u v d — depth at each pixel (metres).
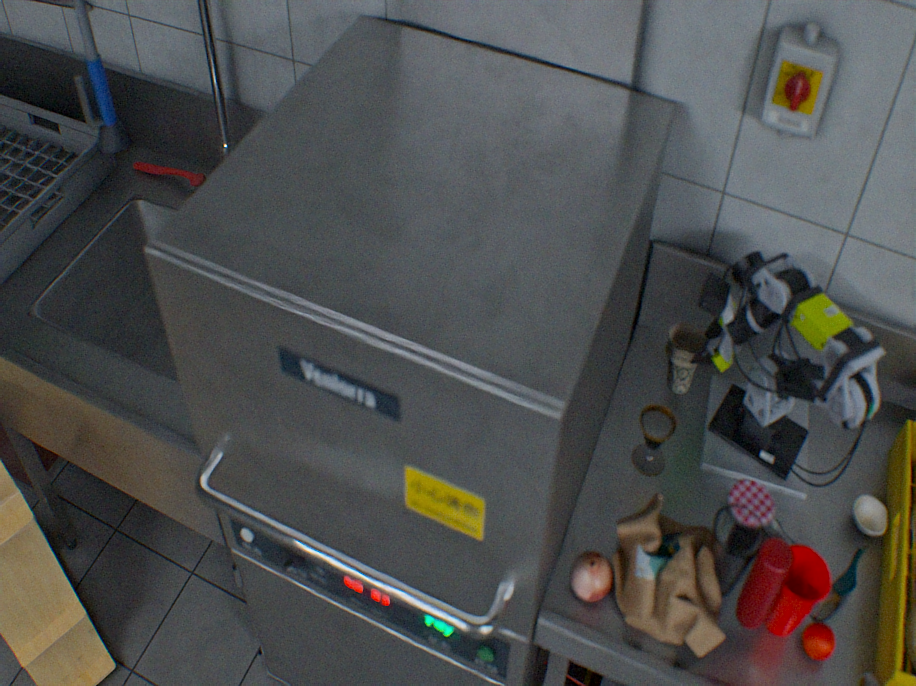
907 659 1.340
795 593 1.392
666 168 1.606
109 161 2.112
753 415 1.578
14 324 1.786
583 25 1.452
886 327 1.571
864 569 1.464
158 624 2.277
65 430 1.830
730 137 1.510
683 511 1.538
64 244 1.956
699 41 1.430
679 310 1.768
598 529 1.510
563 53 1.501
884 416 1.692
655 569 1.378
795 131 1.383
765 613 1.306
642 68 1.506
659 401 1.704
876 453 1.631
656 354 1.786
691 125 1.530
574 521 1.520
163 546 2.434
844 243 1.531
